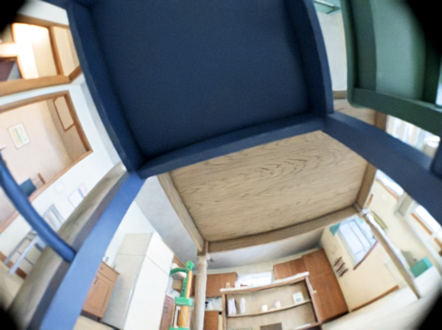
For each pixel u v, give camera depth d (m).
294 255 4.190
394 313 0.223
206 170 0.647
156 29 0.176
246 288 1.846
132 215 2.864
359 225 2.902
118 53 0.191
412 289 0.204
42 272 0.095
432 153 0.214
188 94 0.240
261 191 0.701
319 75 0.176
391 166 0.092
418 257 0.661
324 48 0.145
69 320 0.059
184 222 0.701
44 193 1.115
